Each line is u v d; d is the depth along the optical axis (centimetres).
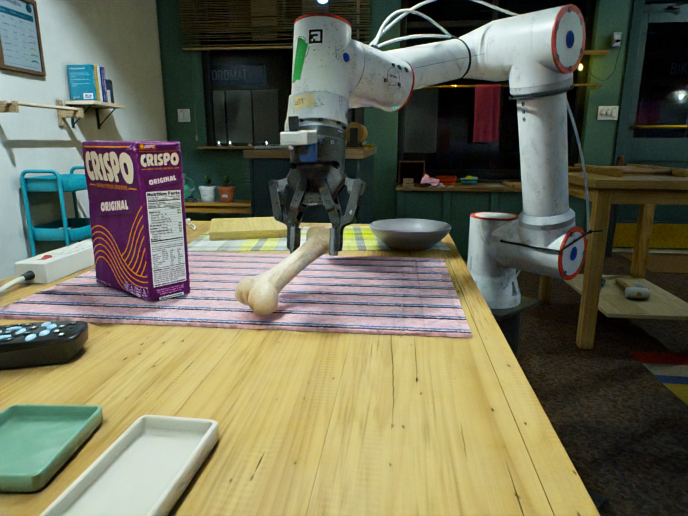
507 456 34.5
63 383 45.0
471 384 44.8
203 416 39.6
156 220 64.1
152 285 65.2
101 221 70.4
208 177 431.0
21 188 276.9
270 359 50.0
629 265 391.3
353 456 34.5
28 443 35.4
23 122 283.4
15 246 279.8
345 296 69.0
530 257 106.1
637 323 265.7
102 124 358.5
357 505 29.9
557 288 329.4
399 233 94.7
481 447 35.6
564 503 30.0
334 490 31.2
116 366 48.4
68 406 38.4
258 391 43.6
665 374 207.1
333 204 65.2
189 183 466.7
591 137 419.1
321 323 58.7
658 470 146.5
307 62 63.9
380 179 446.5
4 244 271.9
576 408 180.6
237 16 422.7
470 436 36.9
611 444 159.1
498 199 398.0
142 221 63.0
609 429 167.4
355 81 67.9
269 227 114.7
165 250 65.8
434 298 68.2
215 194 466.5
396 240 96.3
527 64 90.2
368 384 44.8
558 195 99.6
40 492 31.0
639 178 217.9
